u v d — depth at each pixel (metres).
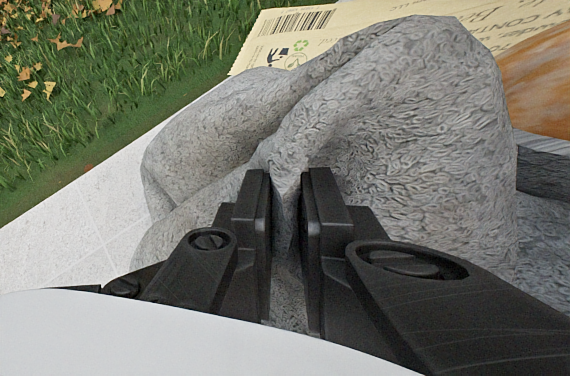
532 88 0.124
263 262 0.073
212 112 0.113
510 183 0.085
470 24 0.179
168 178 0.141
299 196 0.091
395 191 0.085
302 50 0.211
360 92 0.073
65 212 0.234
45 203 0.247
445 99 0.076
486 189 0.083
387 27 0.080
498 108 0.079
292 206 0.091
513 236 0.093
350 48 0.085
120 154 0.245
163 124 0.246
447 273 0.054
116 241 0.203
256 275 0.073
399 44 0.073
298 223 0.097
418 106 0.077
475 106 0.077
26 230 0.238
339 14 0.211
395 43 0.073
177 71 1.320
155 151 0.141
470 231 0.087
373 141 0.084
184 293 0.053
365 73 0.073
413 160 0.082
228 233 0.069
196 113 0.121
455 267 0.054
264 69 0.131
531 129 0.123
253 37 0.240
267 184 0.089
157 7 1.719
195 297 0.052
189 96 1.277
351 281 0.056
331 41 0.204
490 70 0.075
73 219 0.227
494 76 0.076
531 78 0.125
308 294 0.071
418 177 0.082
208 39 1.311
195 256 0.063
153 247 0.140
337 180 0.096
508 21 0.175
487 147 0.080
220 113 0.110
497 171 0.082
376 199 0.087
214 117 0.112
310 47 0.209
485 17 0.178
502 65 0.133
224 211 0.092
